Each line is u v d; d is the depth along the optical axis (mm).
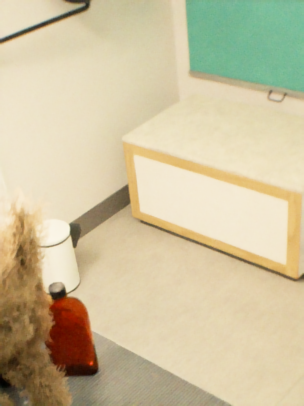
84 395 1316
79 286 2960
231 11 2885
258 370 2429
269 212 2628
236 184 2664
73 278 2912
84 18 2771
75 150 3011
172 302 2784
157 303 2794
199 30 3055
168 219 3072
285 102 2972
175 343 2600
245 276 2839
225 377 2428
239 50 2965
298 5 2657
